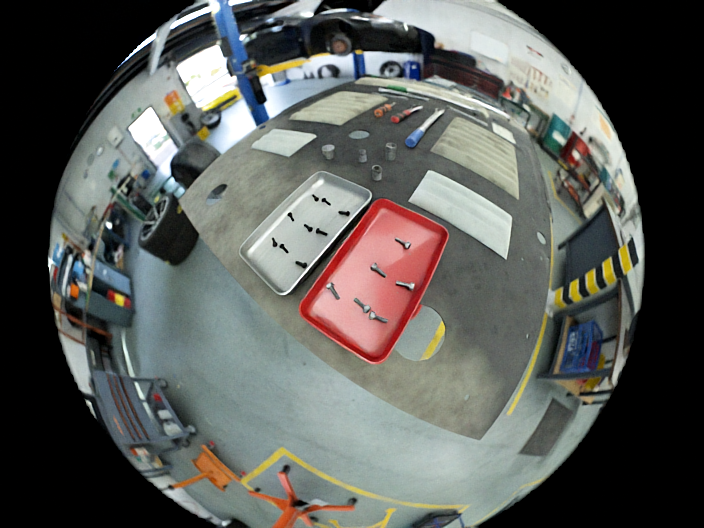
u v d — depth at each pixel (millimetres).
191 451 583
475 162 351
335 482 593
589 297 449
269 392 948
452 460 568
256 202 379
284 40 1194
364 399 898
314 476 626
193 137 3219
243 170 451
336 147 435
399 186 353
